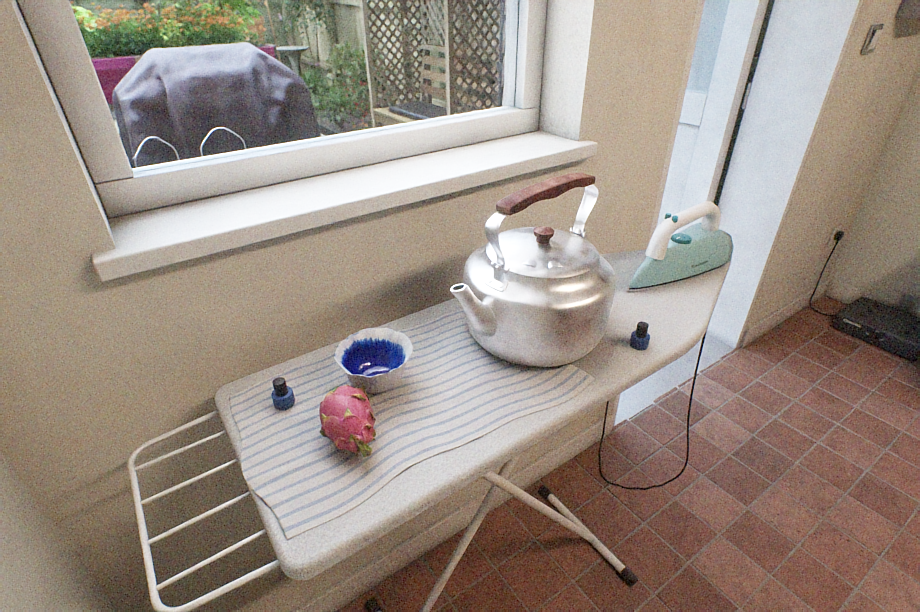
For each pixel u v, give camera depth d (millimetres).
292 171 912
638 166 1281
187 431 876
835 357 2232
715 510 1598
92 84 700
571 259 789
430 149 1058
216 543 1026
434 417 744
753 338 2326
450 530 1513
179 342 799
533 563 1460
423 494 634
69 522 825
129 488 860
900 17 1730
